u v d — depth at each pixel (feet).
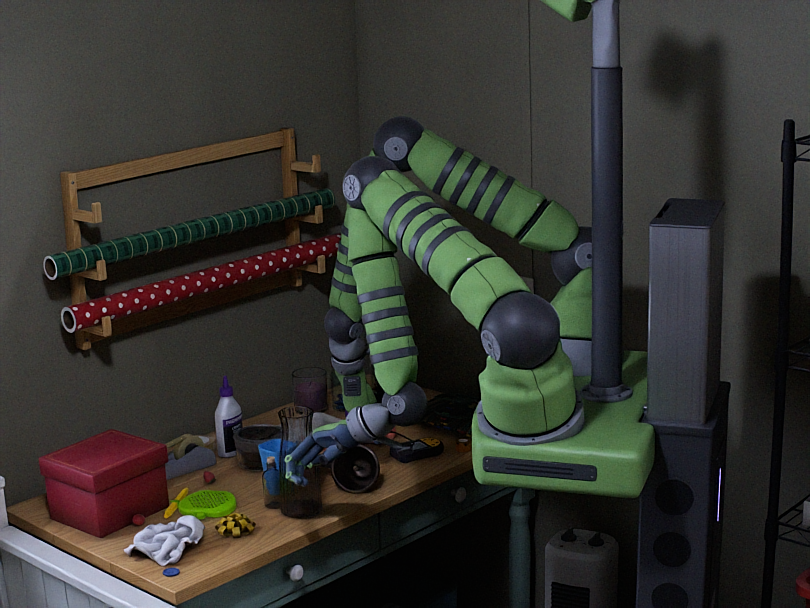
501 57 9.975
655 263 7.375
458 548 11.470
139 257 9.687
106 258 9.076
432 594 10.991
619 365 7.931
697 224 7.270
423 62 10.473
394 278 7.934
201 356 10.274
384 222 7.683
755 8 8.535
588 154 9.681
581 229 8.564
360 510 9.014
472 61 10.160
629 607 10.402
